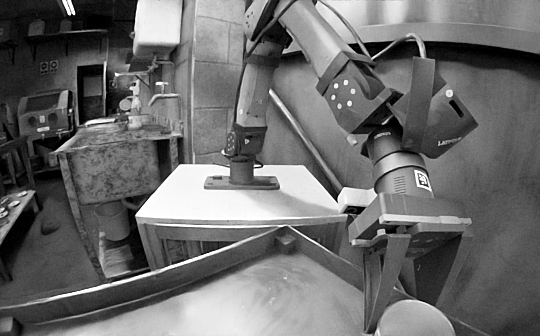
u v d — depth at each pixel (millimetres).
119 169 805
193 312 210
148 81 1701
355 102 208
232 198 463
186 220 373
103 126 1351
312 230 411
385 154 195
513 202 278
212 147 937
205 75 819
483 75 297
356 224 185
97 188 756
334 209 429
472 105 336
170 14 766
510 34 194
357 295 240
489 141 314
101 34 2407
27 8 1463
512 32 189
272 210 419
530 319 188
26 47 1738
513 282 258
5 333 74
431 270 152
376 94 210
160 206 404
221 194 479
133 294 206
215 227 386
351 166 632
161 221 369
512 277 262
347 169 645
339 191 647
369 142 226
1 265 624
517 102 243
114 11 1813
